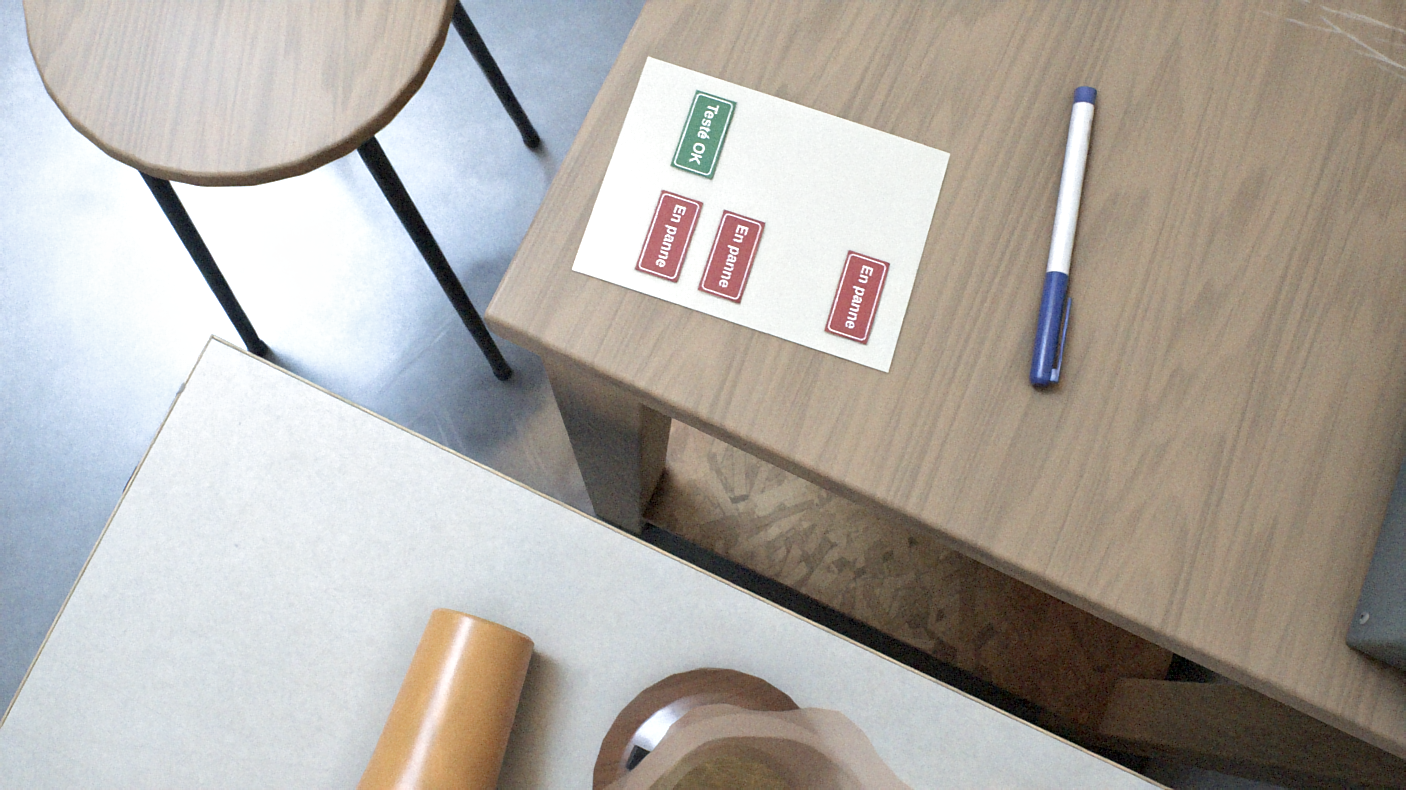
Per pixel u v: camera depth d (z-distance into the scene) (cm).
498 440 138.7
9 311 139.3
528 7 150.0
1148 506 52.7
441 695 55.6
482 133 146.3
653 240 54.1
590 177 54.7
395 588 62.3
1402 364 54.6
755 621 62.8
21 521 134.4
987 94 56.4
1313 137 56.7
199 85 82.4
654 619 62.6
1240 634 51.7
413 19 84.1
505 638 57.2
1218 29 57.7
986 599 118.6
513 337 54.6
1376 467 53.5
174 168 81.1
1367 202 56.2
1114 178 55.8
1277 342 54.5
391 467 63.6
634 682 61.9
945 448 52.8
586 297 53.6
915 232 54.8
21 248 140.9
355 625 61.9
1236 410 53.8
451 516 63.2
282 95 82.5
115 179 143.1
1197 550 52.4
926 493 52.4
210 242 142.0
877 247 54.5
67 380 137.9
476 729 55.6
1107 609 51.9
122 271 140.9
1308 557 52.5
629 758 58.2
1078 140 55.1
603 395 64.0
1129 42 57.3
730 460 120.3
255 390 64.1
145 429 137.2
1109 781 61.8
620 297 53.6
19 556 133.6
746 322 53.5
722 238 54.2
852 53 56.5
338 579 62.3
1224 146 56.4
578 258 53.8
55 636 61.1
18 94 144.9
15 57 145.8
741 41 56.4
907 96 56.2
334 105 82.5
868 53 56.6
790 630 62.8
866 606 117.9
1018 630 118.1
